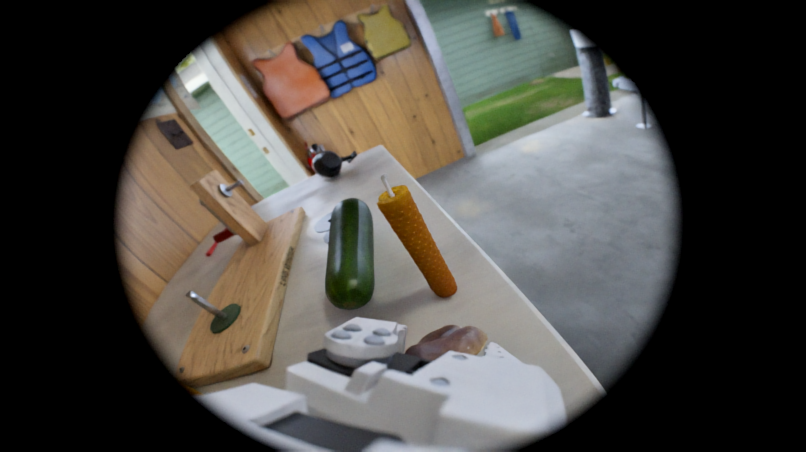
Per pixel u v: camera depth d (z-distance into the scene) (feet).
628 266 3.026
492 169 6.794
